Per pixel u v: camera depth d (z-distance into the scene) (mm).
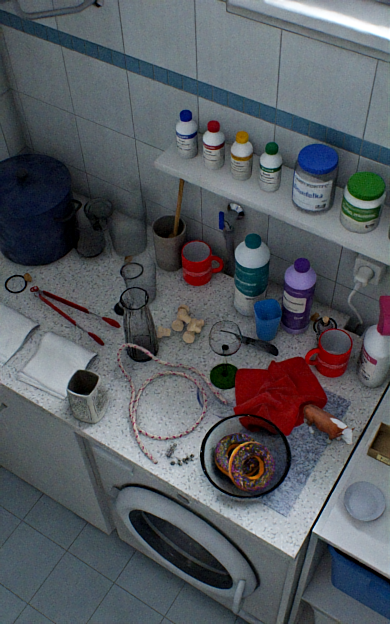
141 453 1608
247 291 1763
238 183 1565
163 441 1625
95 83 1758
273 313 1778
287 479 1560
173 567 2080
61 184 1870
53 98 1892
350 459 1590
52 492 2329
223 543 1755
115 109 1784
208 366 1749
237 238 1873
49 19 1690
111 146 1897
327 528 1494
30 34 1767
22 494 2509
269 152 1472
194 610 2259
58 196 1846
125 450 1613
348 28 1254
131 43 1598
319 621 2059
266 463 1522
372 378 1672
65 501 2316
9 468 2431
